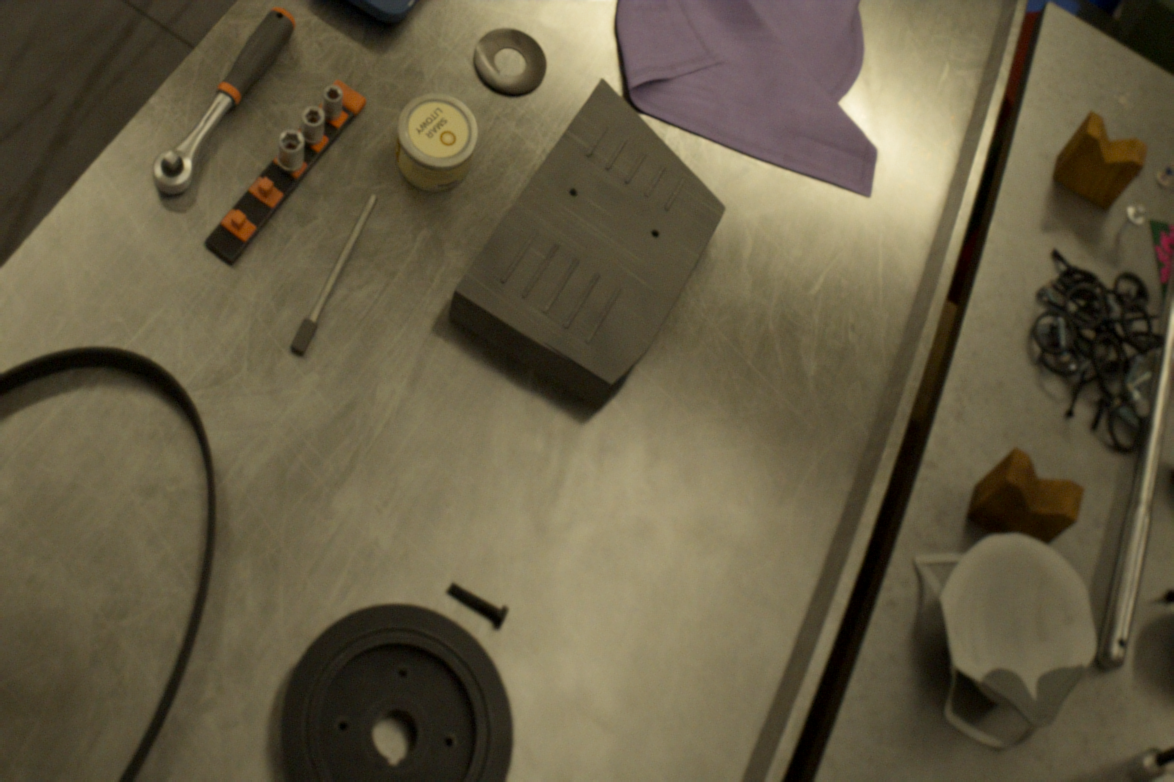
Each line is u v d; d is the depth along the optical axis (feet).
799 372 3.247
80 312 3.013
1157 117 4.111
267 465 2.861
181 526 2.732
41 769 2.342
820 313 3.372
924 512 3.075
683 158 3.629
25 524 2.662
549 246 3.218
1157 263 3.707
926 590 2.940
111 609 2.584
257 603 2.655
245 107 3.483
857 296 3.425
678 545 2.900
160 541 2.701
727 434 3.104
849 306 3.401
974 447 3.214
